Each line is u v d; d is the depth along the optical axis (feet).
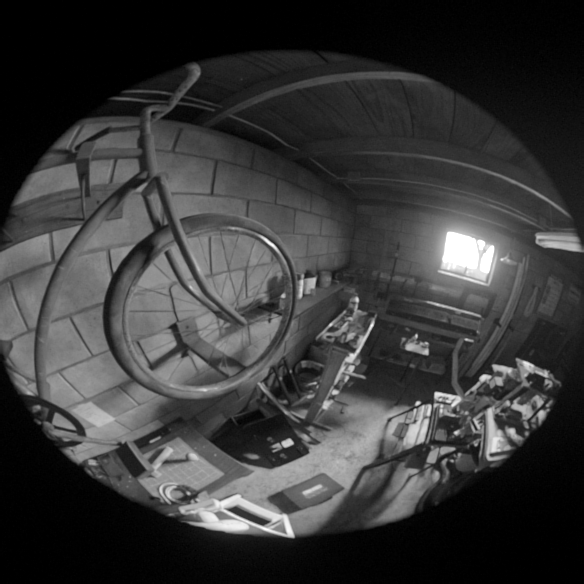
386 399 5.258
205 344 2.272
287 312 2.217
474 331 4.323
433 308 5.488
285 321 2.221
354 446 3.330
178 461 1.252
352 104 0.876
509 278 3.628
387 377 6.510
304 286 4.046
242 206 2.424
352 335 3.012
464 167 1.490
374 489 1.361
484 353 4.583
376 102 0.699
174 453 1.409
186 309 2.240
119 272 0.677
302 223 3.879
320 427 4.266
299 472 2.451
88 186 0.507
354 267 7.805
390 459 1.955
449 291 5.613
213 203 2.016
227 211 2.253
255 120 1.483
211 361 1.953
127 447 0.348
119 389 1.394
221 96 0.691
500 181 1.103
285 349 5.204
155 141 0.892
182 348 2.305
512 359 3.648
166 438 1.701
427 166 2.190
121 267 0.683
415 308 5.699
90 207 0.770
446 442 1.315
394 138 1.513
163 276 1.833
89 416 0.785
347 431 4.004
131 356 0.784
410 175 2.953
